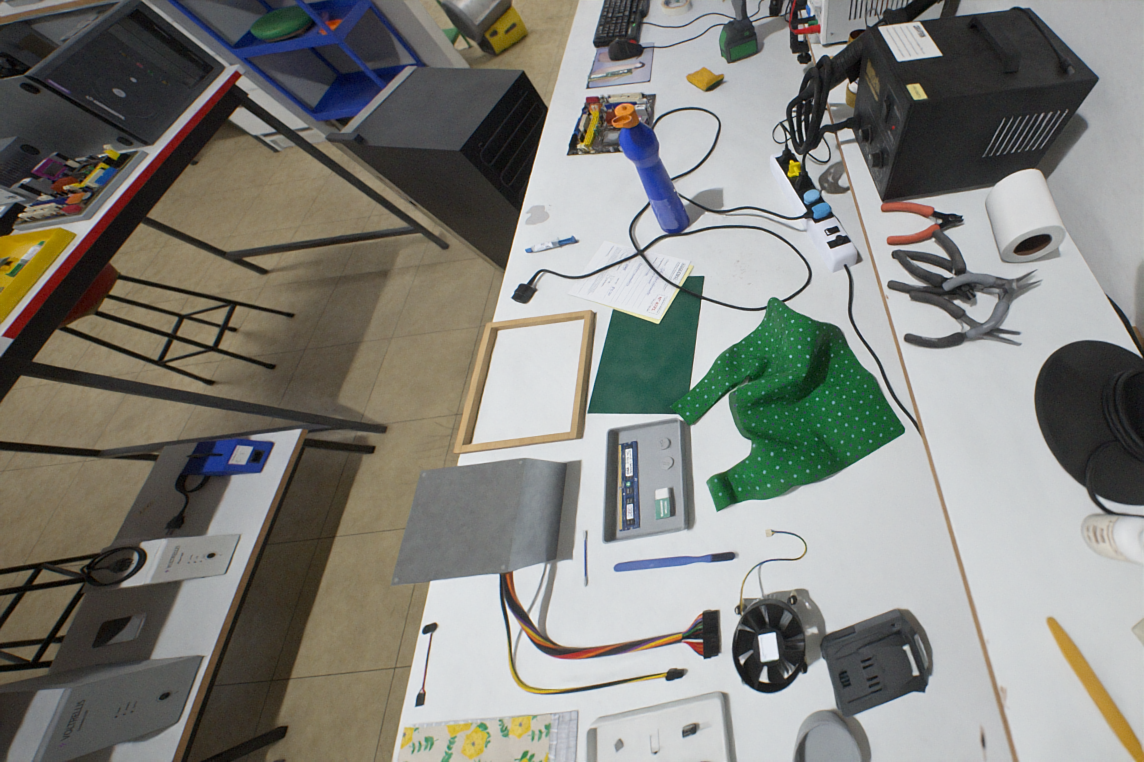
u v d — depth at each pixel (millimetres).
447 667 414
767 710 391
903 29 433
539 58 2443
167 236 1848
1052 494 340
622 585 446
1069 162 491
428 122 1038
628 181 755
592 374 570
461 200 1182
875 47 425
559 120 855
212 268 1735
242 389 1441
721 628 424
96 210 758
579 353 586
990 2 598
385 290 1633
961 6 677
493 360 586
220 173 2059
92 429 1384
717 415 535
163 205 1959
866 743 377
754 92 874
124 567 797
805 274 638
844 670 384
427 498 415
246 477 1029
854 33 624
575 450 519
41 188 762
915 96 375
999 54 404
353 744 960
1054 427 357
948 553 450
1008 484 345
